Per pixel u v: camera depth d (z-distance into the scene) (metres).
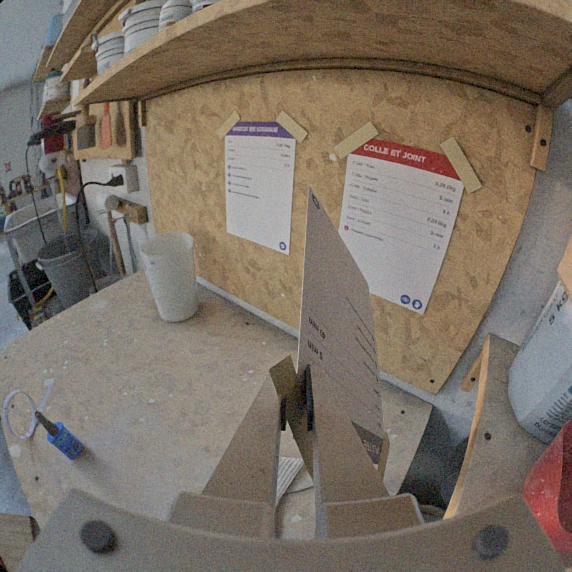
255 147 0.395
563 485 0.107
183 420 0.368
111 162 0.771
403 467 0.315
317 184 0.365
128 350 0.473
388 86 0.247
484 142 0.215
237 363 0.479
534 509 0.088
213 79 0.366
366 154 0.304
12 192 2.036
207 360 0.478
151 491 0.261
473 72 0.174
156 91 0.452
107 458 0.285
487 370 0.249
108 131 0.541
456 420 0.394
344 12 0.122
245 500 0.050
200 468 0.306
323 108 0.306
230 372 0.460
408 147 0.270
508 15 0.056
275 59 0.279
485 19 0.072
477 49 0.119
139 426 0.345
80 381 0.388
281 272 0.480
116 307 0.578
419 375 0.394
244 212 0.470
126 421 0.346
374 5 0.103
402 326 0.379
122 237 0.944
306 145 0.346
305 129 0.335
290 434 0.367
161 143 0.533
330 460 0.065
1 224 2.732
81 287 0.994
